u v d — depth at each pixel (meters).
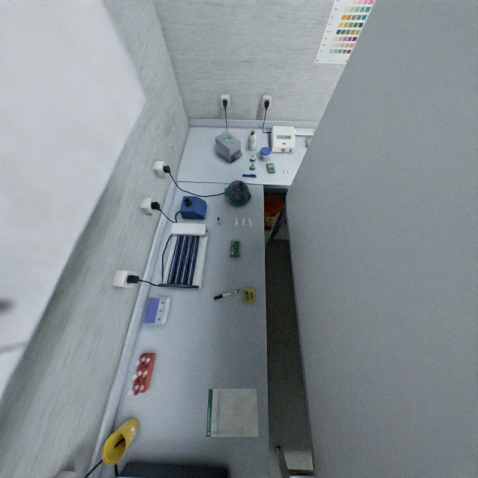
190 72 1.050
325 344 0.534
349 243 0.431
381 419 0.321
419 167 0.265
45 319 0.407
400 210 0.295
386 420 0.311
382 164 0.336
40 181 0.162
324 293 0.549
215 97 1.175
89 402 0.540
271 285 1.685
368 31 0.385
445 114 0.233
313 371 0.612
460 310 0.212
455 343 0.215
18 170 0.146
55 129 0.173
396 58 0.311
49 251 0.172
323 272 0.560
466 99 0.212
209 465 0.576
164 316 0.742
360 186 0.397
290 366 1.405
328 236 0.535
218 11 0.820
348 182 0.442
